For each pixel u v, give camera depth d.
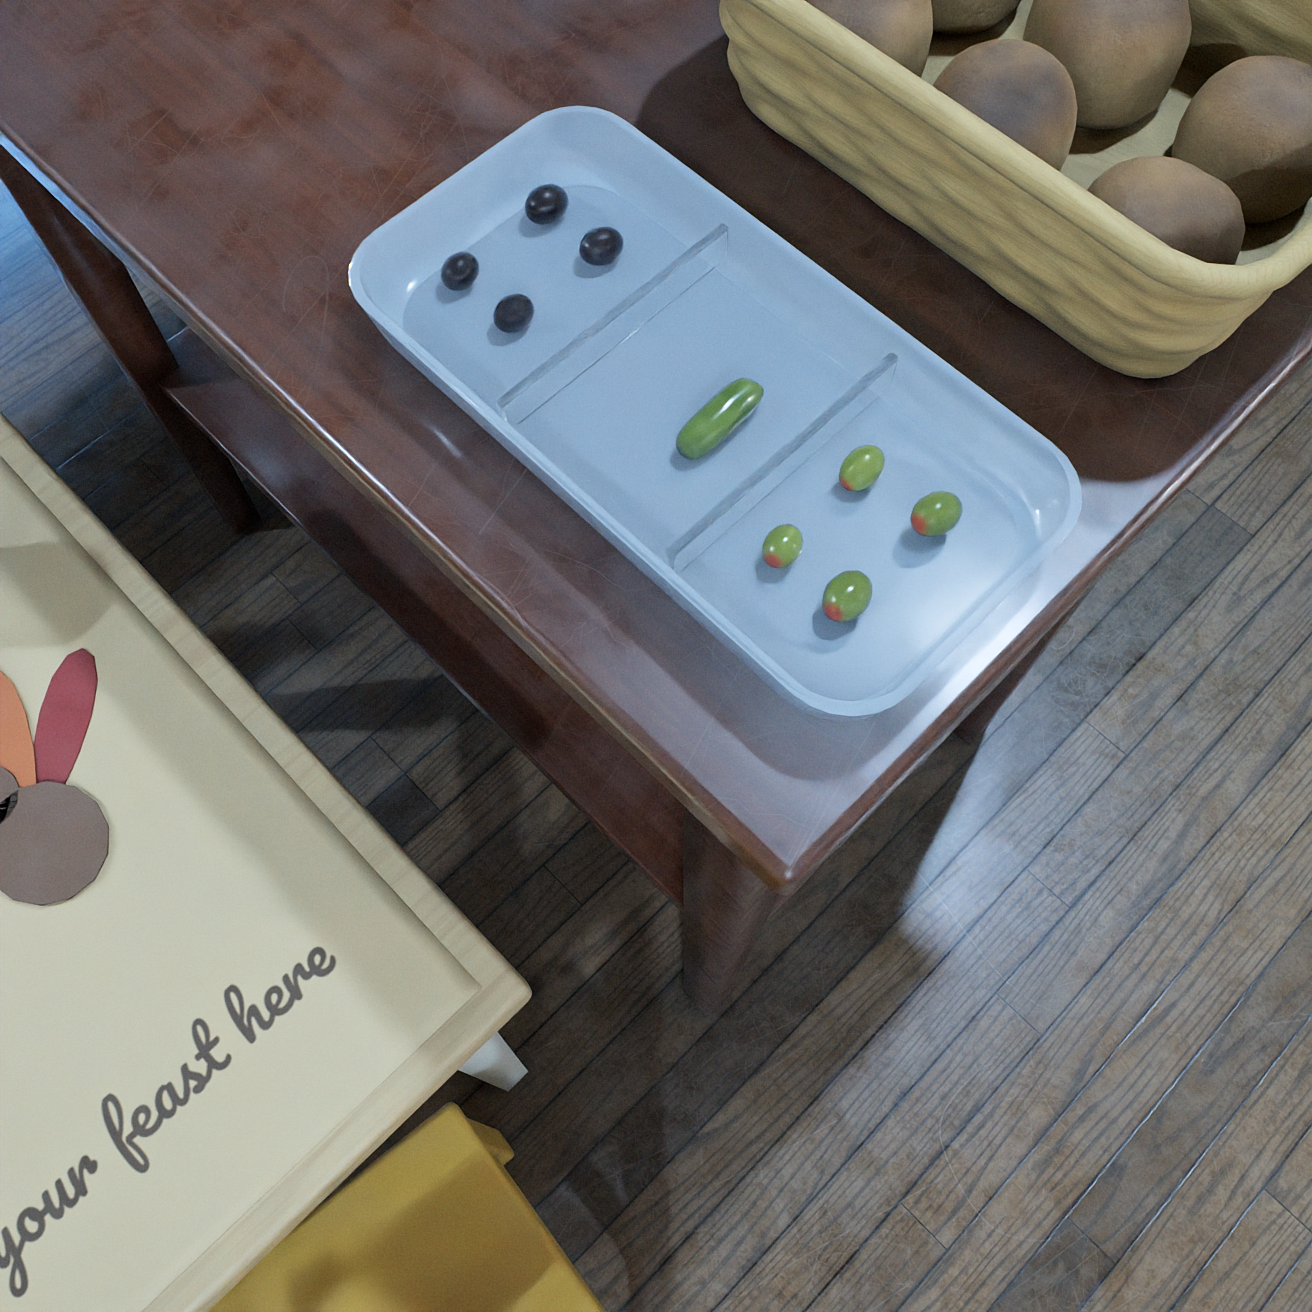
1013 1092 1.153
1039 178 0.466
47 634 0.773
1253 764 1.279
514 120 0.592
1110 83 0.549
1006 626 0.485
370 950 0.694
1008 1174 1.125
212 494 1.309
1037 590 0.491
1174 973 1.195
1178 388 0.528
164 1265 0.631
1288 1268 1.092
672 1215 1.114
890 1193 1.120
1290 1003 1.183
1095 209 0.459
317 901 0.705
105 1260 0.632
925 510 0.480
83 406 1.464
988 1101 1.150
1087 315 0.513
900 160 0.530
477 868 1.241
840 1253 1.100
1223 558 1.374
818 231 0.563
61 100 0.600
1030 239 0.504
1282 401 1.456
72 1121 0.659
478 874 1.239
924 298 0.548
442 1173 0.863
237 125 0.592
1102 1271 1.093
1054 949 1.205
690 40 0.612
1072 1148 1.133
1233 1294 1.084
